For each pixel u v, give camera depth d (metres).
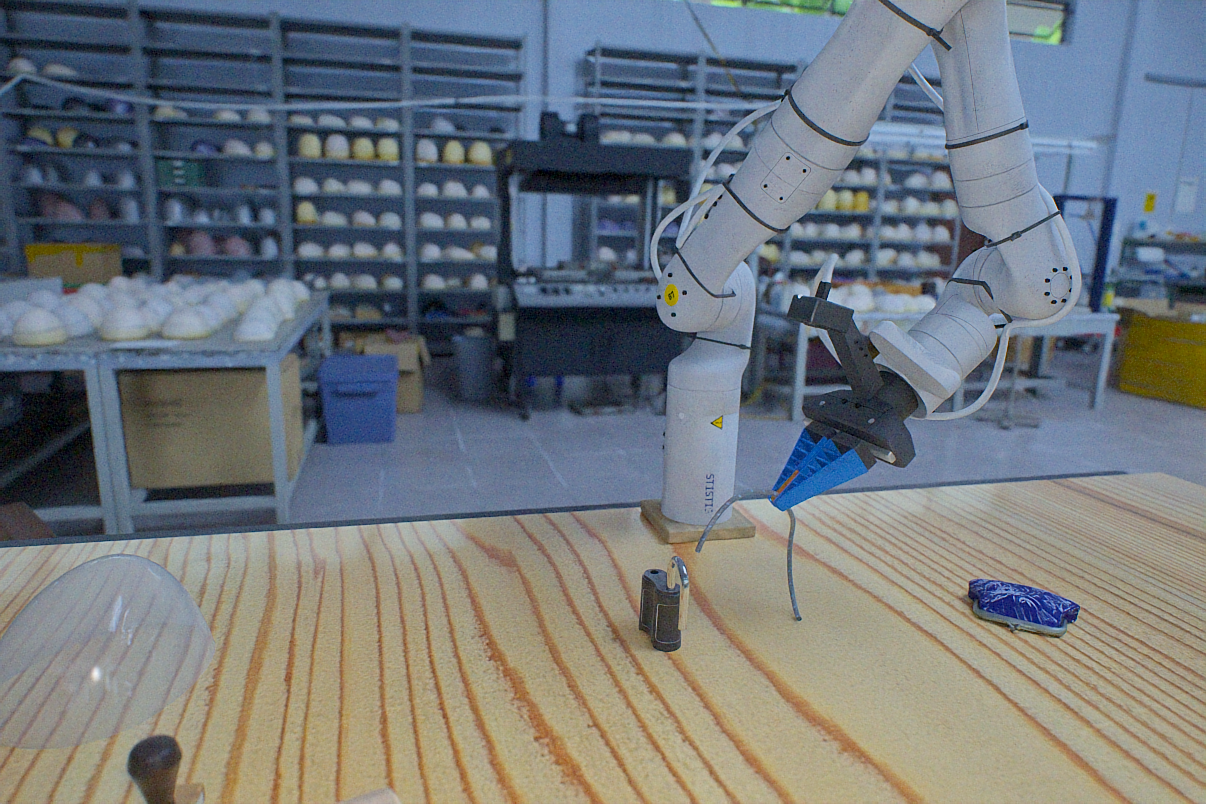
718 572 0.867
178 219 6.271
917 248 8.694
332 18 6.694
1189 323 5.708
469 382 5.364
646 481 3.756
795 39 7.791
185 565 0.845
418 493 3.501
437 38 6.759
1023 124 0.679
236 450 3.139
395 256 6.789
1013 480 1.235
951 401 5.332
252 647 0.687
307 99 6.691
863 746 0.576
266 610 0.753
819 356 6.534
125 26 6.317
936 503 1.110
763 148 0.772
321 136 6.884
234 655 0.674
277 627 0.722
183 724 0.579
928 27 0.642
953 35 0.696
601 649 0.701
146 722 0.580
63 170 6.434
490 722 0.593
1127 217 9.349
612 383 6.109
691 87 7.278
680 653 0.698
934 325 0.733
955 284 0.768
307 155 6.423
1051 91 8.683
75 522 3.053
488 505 3.375
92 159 6.470
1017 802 0.521
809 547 0.942
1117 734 0.596
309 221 6.566
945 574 0.876
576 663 0.678
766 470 3.981
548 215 7.440
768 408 5.391
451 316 7.212
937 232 8.107
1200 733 0.599
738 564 0.889
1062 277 0.717
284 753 0.551
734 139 7.430
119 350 2.748
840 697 0.637
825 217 8.318
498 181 5.197
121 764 0.534
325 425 4.180
